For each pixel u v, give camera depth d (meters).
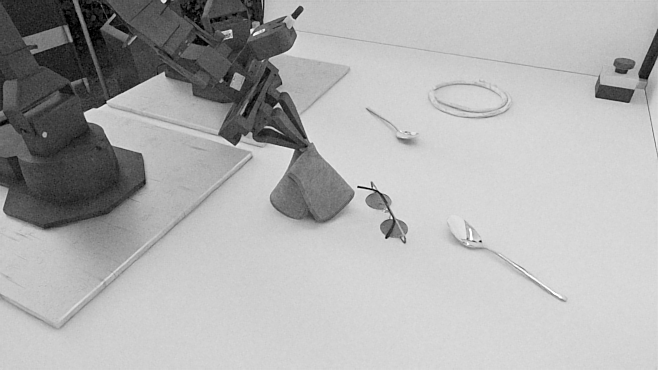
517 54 1.135
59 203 0.669
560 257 0.602
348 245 0.625
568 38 1.064
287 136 0.611
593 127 0.882
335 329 0.515
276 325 0.520
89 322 0.526
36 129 0.614
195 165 0.768
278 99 0.578
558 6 1.037
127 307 0.543
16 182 0.718
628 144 0.830
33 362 0.485
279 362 0.482
